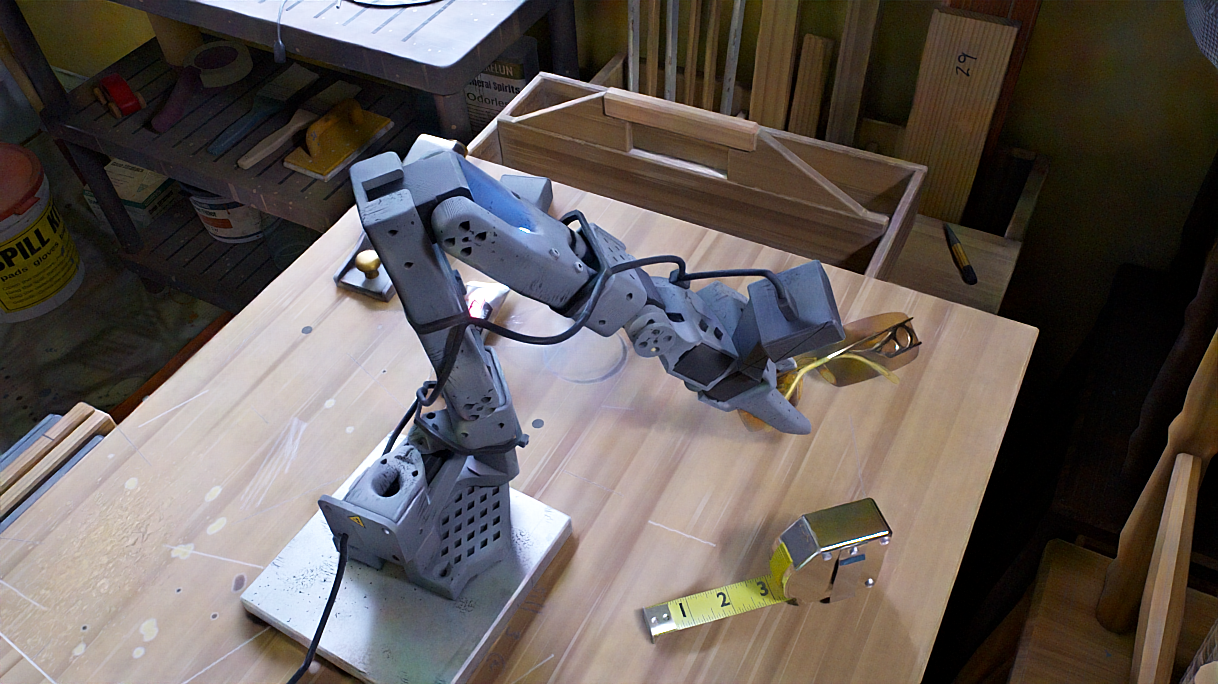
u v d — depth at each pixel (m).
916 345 0.669
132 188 2.073
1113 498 0.984
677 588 0.596
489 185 0.485
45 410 1.780
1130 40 1.086
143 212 2.057
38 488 0.675
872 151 1.221
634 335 0.535
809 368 0.645
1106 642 0.884
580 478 0.654
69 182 2.244
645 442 0.671
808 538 0.547
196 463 0.678
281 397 0.714
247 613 0.598
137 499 0.659
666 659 0.566
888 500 0.631
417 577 0.575
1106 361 1.105
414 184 0.450
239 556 0.626
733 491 0.641
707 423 0.680
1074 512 0.978
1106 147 1.181
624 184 1.054
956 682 1.188
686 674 0.559
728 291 0.606
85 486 0.669
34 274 1.887
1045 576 0.932
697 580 0.599
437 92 1.149
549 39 1.482
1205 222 1.052
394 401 0.707
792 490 0.640
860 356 0.674
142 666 0.578
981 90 1.068
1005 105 1.085
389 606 0.578
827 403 0.687
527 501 0.623
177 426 0.701
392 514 0.535
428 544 0.569
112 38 2.047
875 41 1.133
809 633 0.572
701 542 0.617
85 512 0.654
